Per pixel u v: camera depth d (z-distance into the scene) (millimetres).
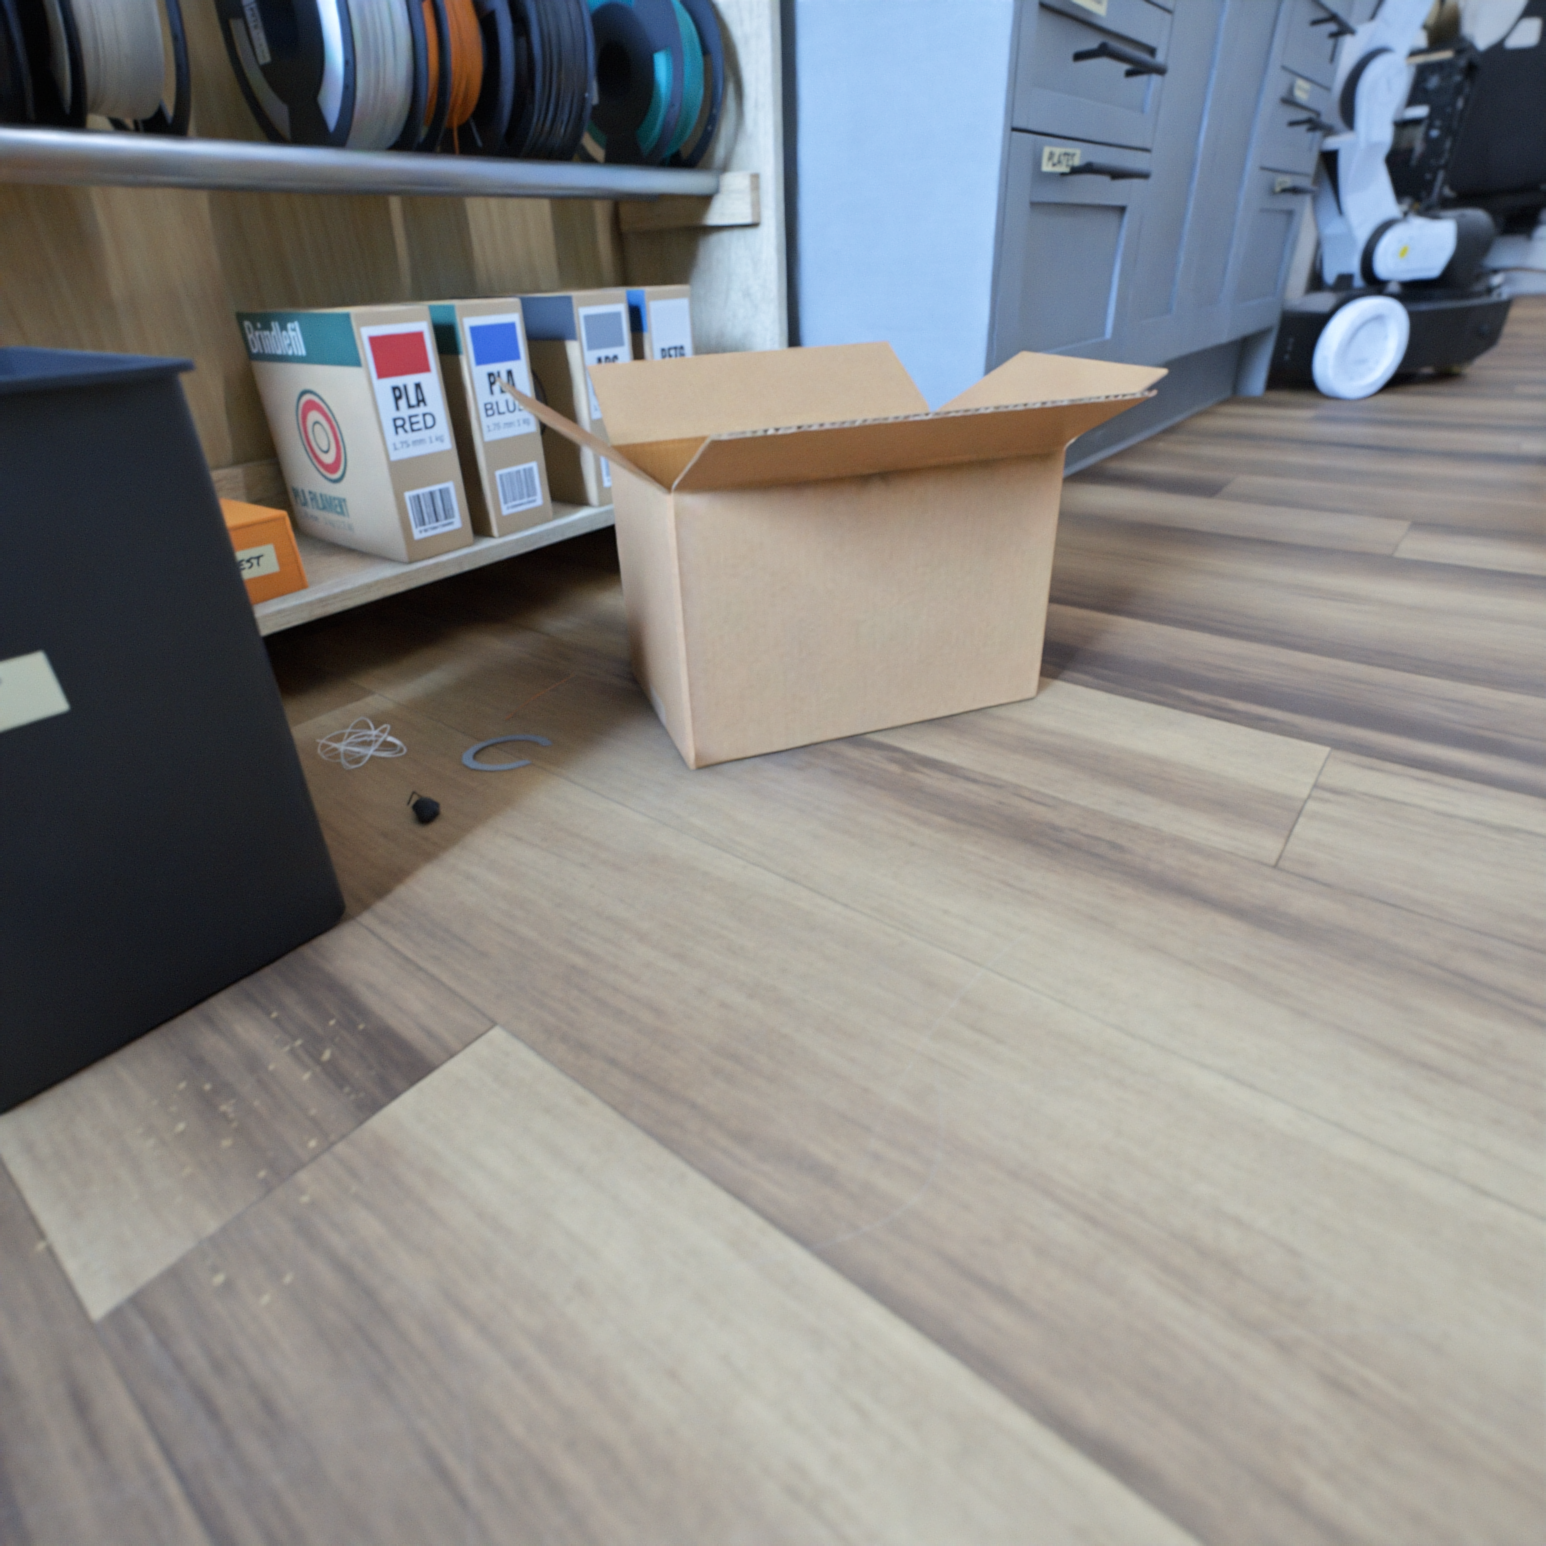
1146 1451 277
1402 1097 385
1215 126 1349
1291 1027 421
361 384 727
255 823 456
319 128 729
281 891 479
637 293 921
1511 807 573
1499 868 520
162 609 394
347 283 921
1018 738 680
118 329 785
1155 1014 432
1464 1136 368
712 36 927
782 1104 396
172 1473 283
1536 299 4262
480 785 650
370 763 686
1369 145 1932
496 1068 419
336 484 821
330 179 714
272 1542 266
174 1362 311
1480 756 630
